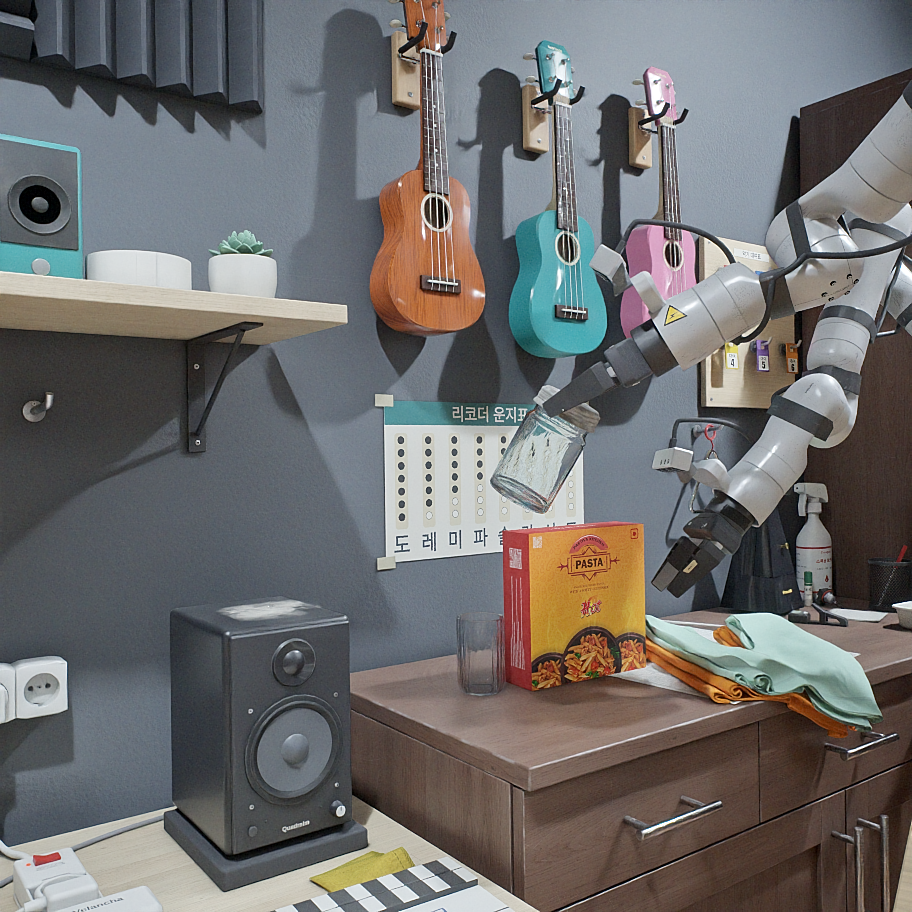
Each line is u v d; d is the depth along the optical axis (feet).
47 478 3.526
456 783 3.283
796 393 3.707
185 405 3.855
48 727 3.521
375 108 4.433
